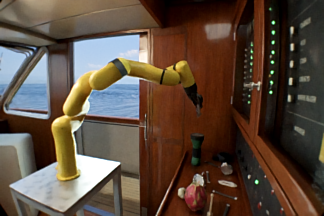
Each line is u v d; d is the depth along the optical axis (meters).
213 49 1.160
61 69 1.576
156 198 1.422
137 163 2.486
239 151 0.914
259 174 0.537
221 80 1.167
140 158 1.502
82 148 2.743
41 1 0.831
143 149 1.483
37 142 1.808
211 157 1.124
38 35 1.351
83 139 2.737
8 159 1.221
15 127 1.922
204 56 1.183
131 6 0.943
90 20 1.131
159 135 1.348
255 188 0.563
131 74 0.790
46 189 0.674
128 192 2.062
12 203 1.245
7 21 1.018
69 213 0.582
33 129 1.805
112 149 2.590
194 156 1.005
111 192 2.042
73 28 1.272
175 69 0.863
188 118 1.264
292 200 0.214
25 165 1.372
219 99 1.185
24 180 0.715
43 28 1.238
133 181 2.317
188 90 0.910
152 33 1.269
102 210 1.705
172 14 1.214
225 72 1.154
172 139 1.313
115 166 0.937
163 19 1.196
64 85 1.584
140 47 1.388
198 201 0.584
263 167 0.367
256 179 0.565
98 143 2.657
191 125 1.263
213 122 1.214
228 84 1.156
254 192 0.568
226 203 0.662
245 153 0.796
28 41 1.434
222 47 1.141
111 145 2.587
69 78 1.551
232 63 1.134
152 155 1.386
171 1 1.199
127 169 2.543
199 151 0.999
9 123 1.961
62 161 0.757
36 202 0.595
